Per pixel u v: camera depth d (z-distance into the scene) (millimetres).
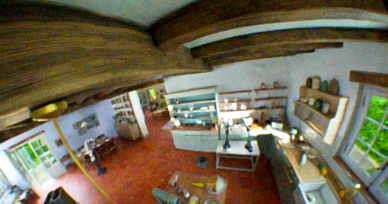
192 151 3316
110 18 192
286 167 944
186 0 215
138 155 3787
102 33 179
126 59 246
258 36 468
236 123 2623
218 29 261
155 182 2371
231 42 596
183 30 283
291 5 83
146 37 314
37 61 75
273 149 1560
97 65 177
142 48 296
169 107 3528
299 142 1004
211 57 1170
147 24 320
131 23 255
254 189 1323
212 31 276
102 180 2574
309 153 702
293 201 509
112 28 201
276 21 155
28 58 62
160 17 292
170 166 2883
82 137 4048
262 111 2028
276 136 1477
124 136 5289
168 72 452
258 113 2227
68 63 123
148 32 329
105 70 195
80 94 214
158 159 3335
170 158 3255
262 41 467
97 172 2977
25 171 1387
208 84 2780
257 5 140
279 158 1237
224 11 195
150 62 328
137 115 4778
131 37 256
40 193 1440
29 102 71
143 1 191
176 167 2784
